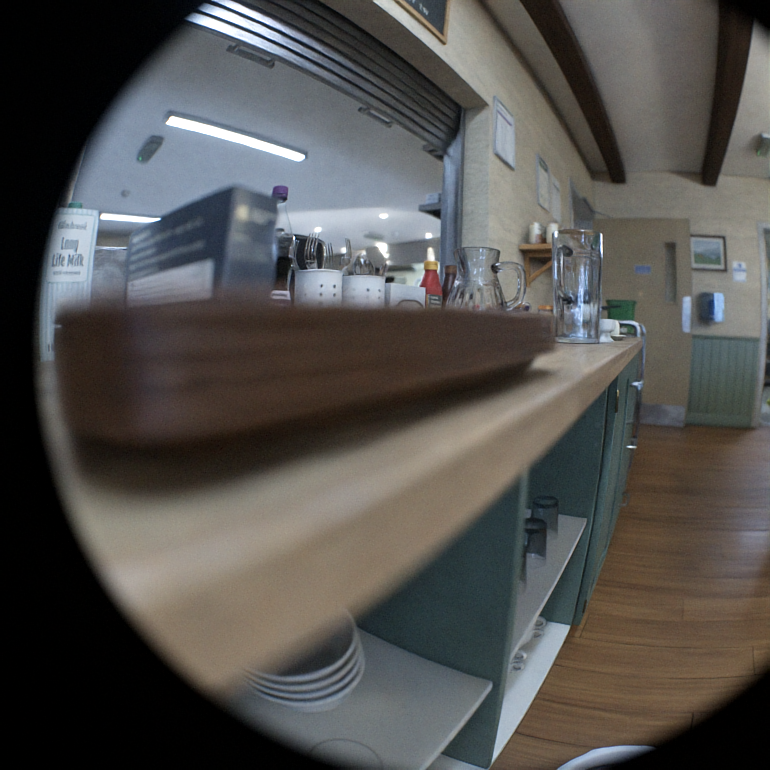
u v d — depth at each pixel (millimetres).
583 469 849
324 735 238
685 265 3332
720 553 1291
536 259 2148
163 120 1445
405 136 2428
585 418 843
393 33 977
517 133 1843
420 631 407
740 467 2252
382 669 377
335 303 109
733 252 3244
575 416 317
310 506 81
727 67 1368
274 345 94
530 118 2030
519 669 673
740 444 2756
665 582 1181
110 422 56
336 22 849
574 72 1845
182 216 247
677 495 1968
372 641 434
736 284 3259
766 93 1594
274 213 269
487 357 226
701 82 1780
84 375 63
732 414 3332
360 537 91
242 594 57
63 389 53
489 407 198
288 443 124
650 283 3522
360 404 146
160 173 2268
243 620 55
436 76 1286
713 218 3307
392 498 103
